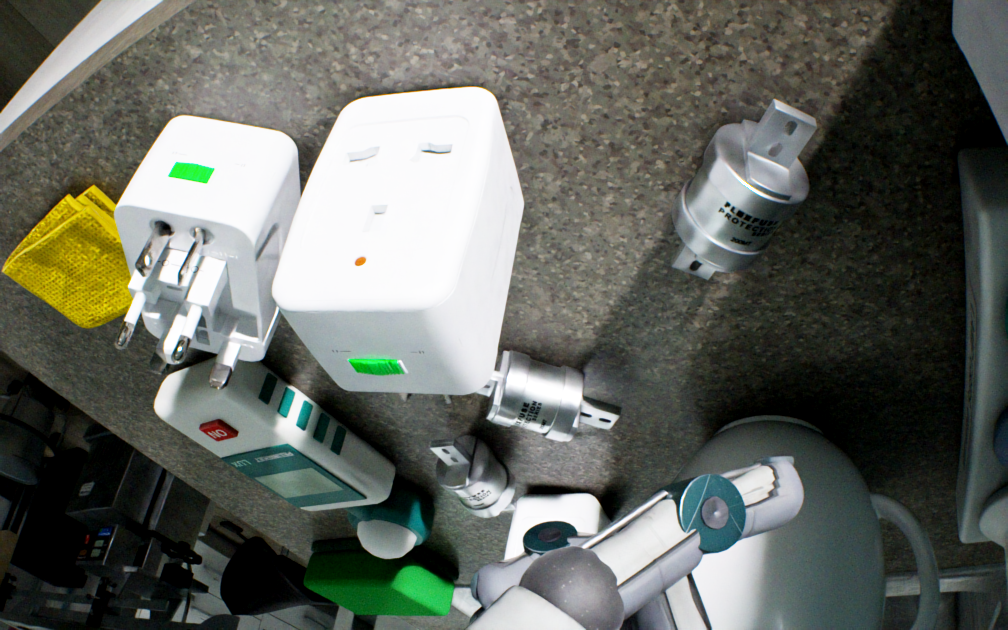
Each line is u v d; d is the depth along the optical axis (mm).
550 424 295
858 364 263
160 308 257
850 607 244
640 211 227
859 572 249
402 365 190
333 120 218
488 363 197
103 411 439
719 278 244
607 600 147
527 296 275
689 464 304
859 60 157
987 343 192
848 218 205
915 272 215
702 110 188
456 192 177
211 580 3519
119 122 230
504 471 377
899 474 321
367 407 370
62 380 414
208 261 220
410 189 182
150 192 206
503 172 198
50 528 2925
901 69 154
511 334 296
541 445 368
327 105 213
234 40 195
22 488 2931
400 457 410
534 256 255
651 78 183
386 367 191
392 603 533
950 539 364
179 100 219
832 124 178
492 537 483
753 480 165
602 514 399
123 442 2571
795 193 178
